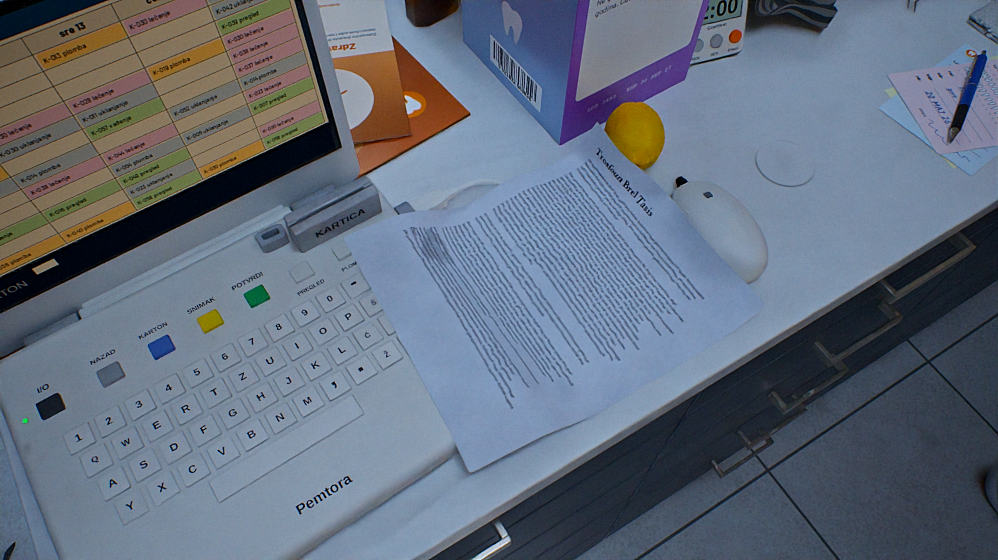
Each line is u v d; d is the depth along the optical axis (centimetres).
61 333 55.6
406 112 70.2
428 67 74.2
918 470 146.8
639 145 64.1
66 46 43.2
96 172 50.2
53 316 56.8
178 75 48.7
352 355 55.0
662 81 71.7
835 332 87.3
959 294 133.7
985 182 68.4
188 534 48.6
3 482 141.6
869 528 140.9
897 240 65.0
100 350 55.0
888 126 71.6
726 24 72.7
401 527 51.8
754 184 67.7
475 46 74.2
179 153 53.0
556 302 60.7
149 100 48.7
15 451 53.9
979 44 77.7
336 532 50.3
